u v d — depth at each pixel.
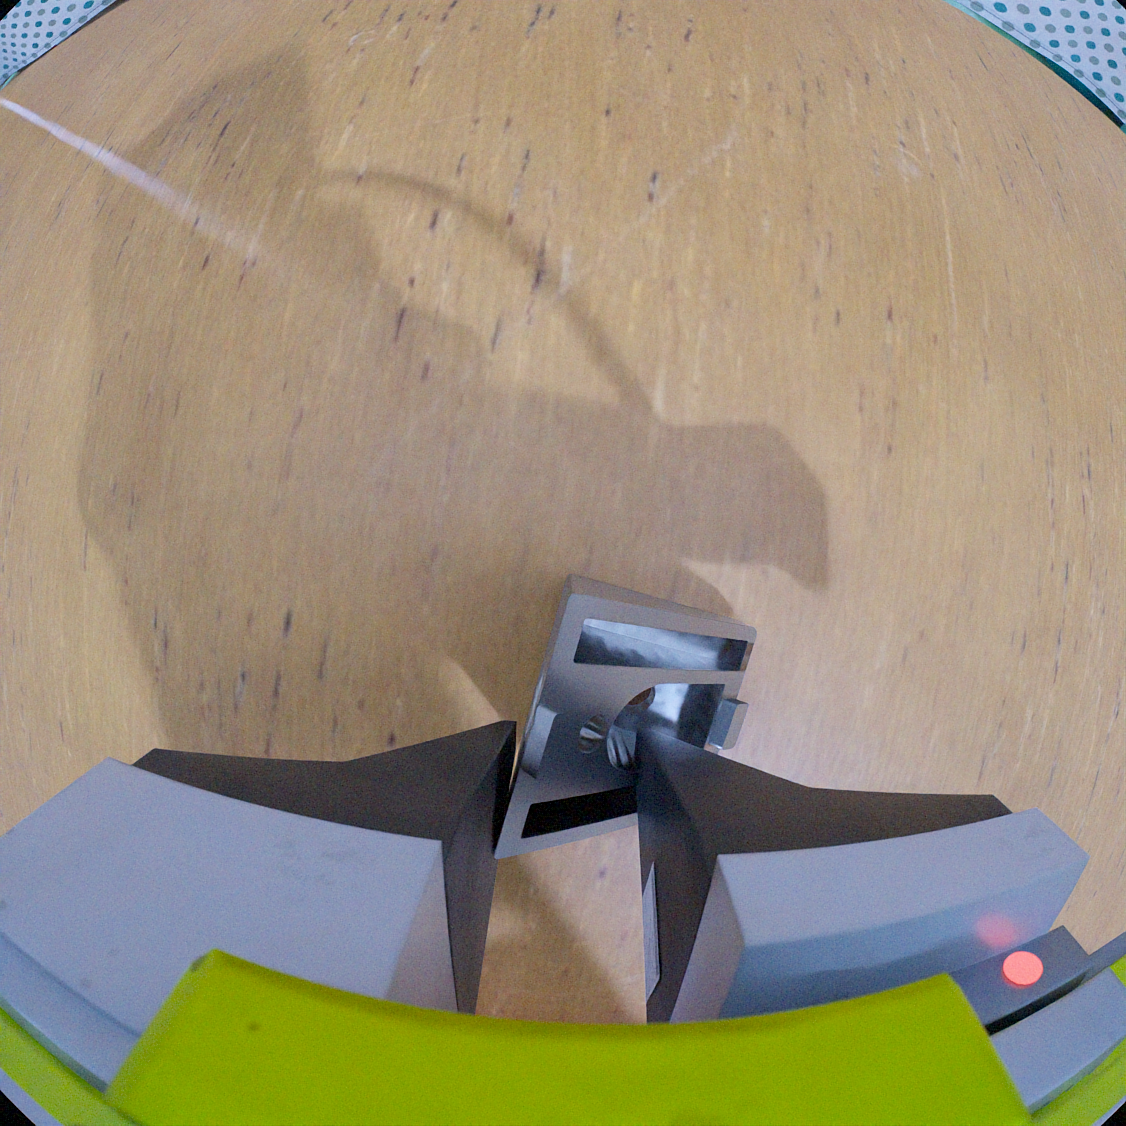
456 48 0.122
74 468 0.123
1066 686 0.126
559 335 0.124
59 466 0.123
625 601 0.086
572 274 0.124
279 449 0.124
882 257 0.124
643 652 0.105
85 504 0.124
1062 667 0.126
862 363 0.124
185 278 0.123
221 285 0.123
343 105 0.122
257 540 0.124
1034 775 0.127
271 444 0.124
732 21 0.122
